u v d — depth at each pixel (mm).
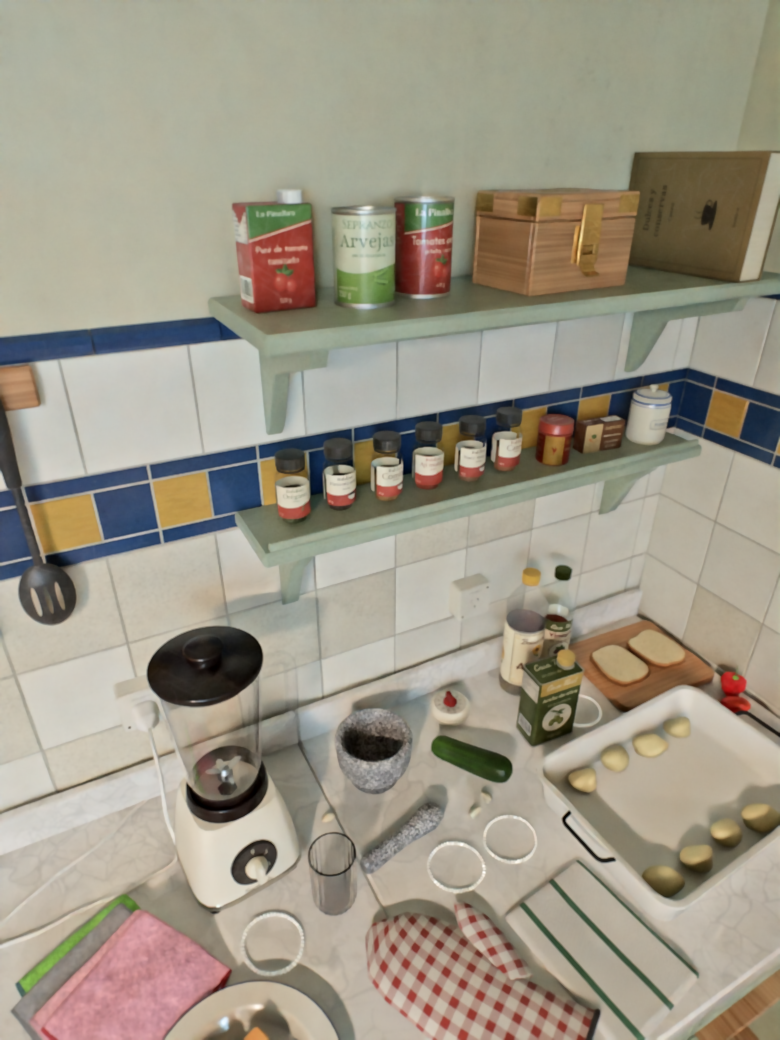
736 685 1268
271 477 963
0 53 635
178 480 899
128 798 1063
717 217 910
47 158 687
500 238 834
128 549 909
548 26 869
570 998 830
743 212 876
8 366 743
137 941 850
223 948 882
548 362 1110
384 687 1231
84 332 766
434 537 1164
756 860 993
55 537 855
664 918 904
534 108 910
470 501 979
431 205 753
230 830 878
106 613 935
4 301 724
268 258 705
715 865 983
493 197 826
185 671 793
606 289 862
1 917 918
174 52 698
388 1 770
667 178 966
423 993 811
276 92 757
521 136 919
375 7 766
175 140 732
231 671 794
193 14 691
